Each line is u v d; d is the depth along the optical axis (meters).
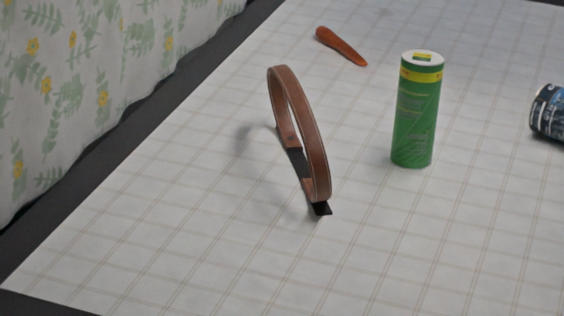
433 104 1.614
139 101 2.062
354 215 1.532
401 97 1.619
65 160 1.588
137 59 1.796
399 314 1.327
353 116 1.819
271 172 1.631
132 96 1.815
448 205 1.571
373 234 1.490
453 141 1.756
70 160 1.614
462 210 1.560
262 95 1.874
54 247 1.417
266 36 2.120
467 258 1.447
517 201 1.592
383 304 1.344
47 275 1.359
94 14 1.606
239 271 1.392
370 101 1.876
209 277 1.377
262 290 1.358
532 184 1.641
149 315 1.298
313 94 1.889
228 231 1.477
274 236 1.472
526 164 1.698
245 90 1.889
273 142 1.719
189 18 1.999
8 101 1.408
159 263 1.398
